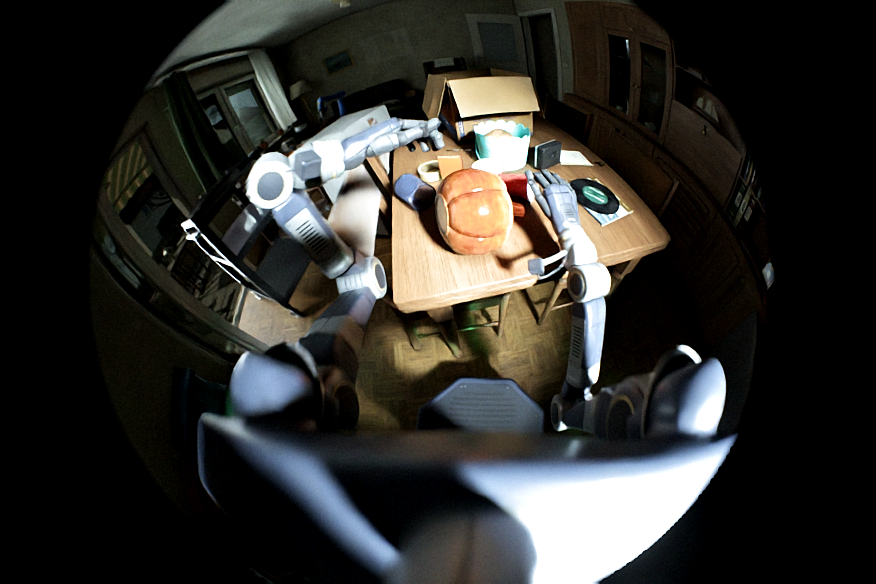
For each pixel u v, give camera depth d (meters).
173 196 0.849
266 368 0.153
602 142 1.399
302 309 1.501
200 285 2.313
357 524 0.058
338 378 0.236
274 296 1.243
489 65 2.473
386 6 1.448
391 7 1.482
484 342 1.125
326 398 0.182
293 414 0.144
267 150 2.012
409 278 0.501
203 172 1.007
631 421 0.115
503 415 0.703
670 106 0.452
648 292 0.983
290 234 0.279
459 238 0.399
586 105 1.333
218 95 0.982
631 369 0.803
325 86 2.599
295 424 0.140
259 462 0.079
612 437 0.144
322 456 0.085
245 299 1.748
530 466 0.068
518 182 0.523
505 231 0.392
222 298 1.894
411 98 2.512
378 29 1.857
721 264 0.429
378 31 1.893
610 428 0.155
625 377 0.795
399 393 1.064
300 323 1.435
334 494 0.069
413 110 2.678
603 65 0.834
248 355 0.161
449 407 0.766
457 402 0.771
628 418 0.129
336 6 1.004
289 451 0.087
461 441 0.109
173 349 0.727
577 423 0.285
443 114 0.900
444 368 1.095
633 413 0.119
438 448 0.097
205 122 0.818
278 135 2.391
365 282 0.442
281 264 1.549
